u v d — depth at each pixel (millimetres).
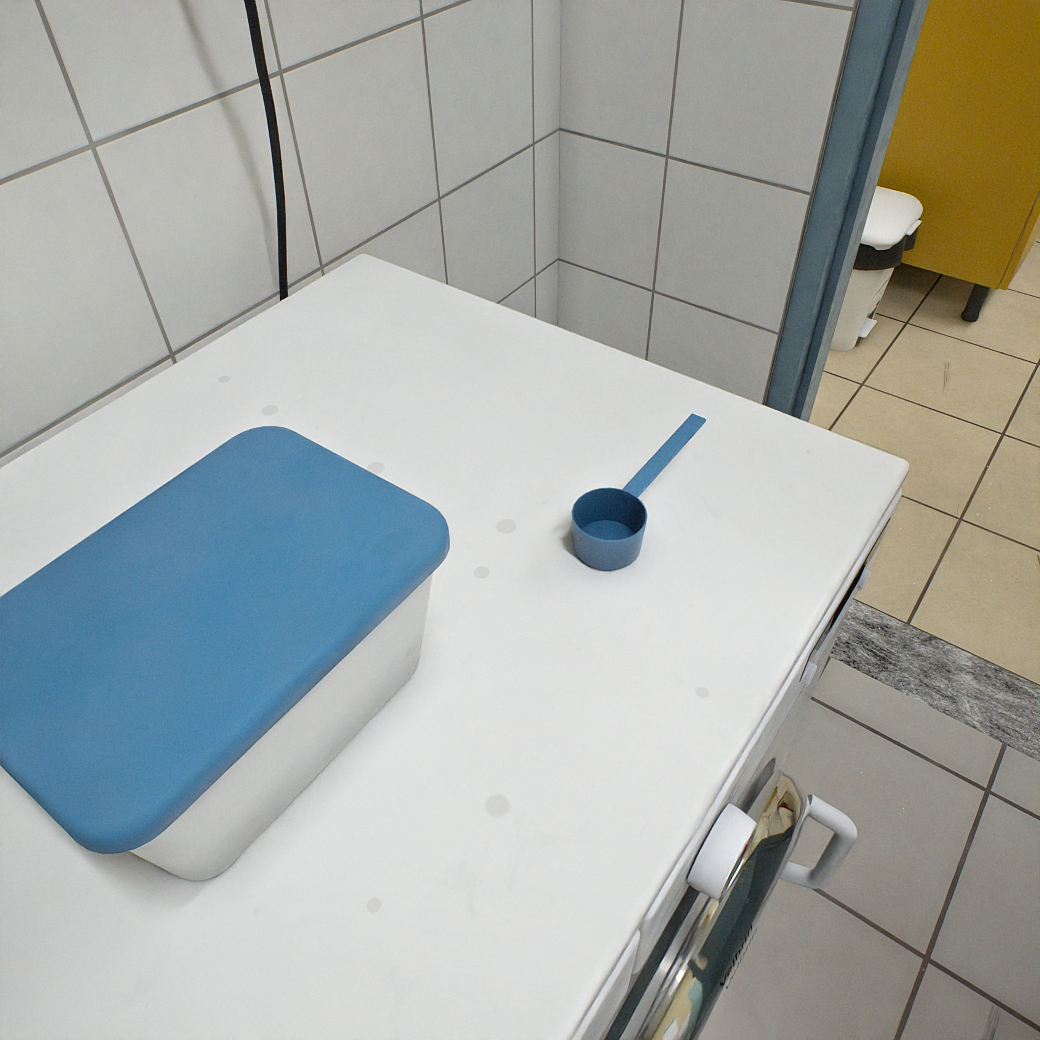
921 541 1683
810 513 568
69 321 707
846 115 944
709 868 460
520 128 1100
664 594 522
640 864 405
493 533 562
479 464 611
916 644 1509
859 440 1902
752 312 1161
